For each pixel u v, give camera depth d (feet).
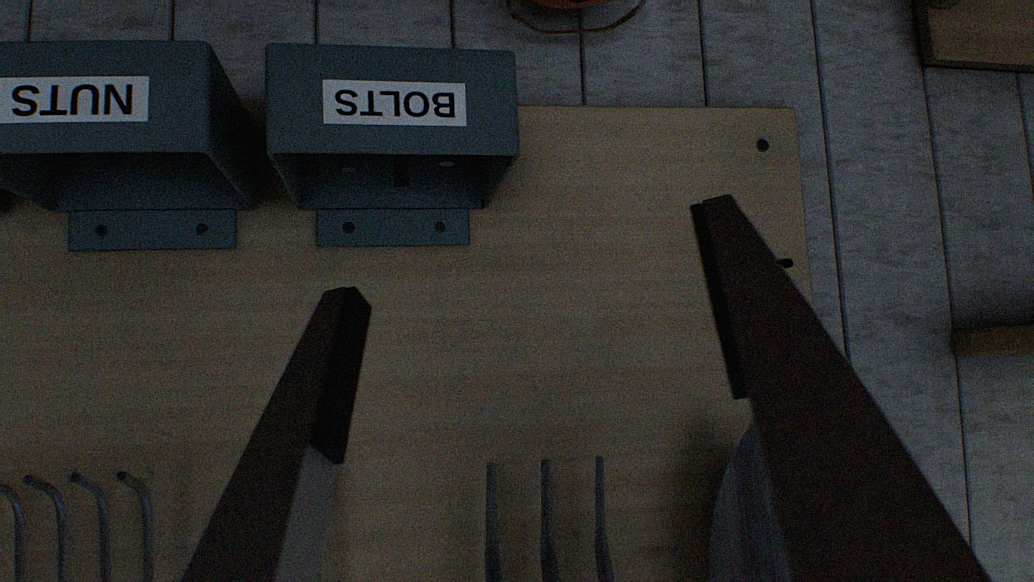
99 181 1.479
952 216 1.854
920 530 0.240
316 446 0.365
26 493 1.396
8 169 1.266
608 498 1.583
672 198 1.691
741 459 1.449
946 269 1.842
